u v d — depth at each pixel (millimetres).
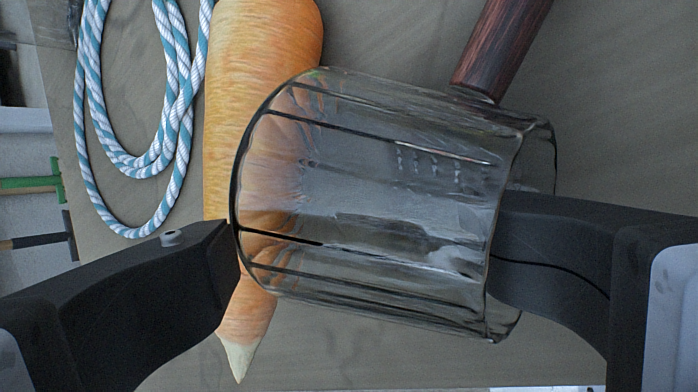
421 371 171
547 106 131
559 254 81
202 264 92
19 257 1459
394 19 165
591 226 73
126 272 80
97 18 336
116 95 342
